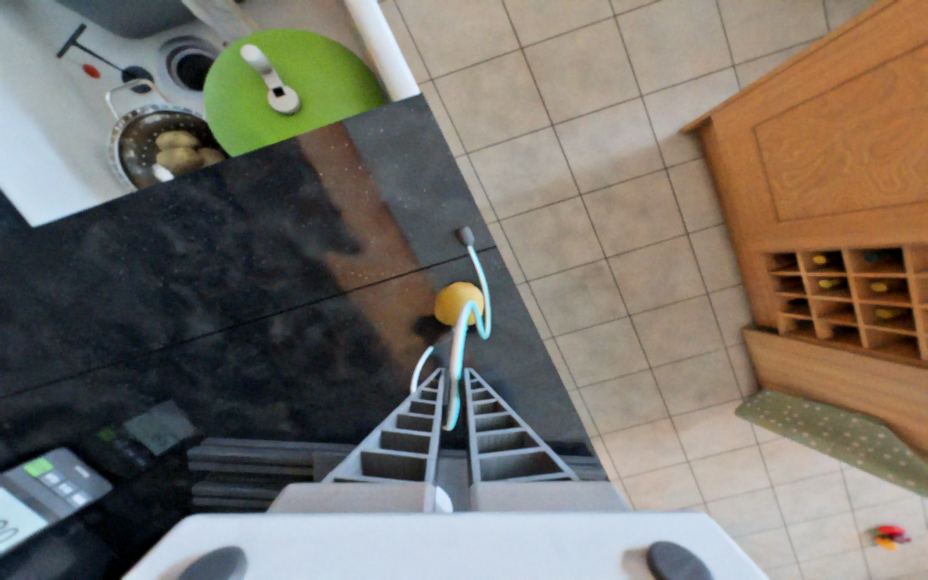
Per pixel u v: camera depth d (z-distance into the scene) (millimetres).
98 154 445
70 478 341
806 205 839
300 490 57
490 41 1031
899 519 1509
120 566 393
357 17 293
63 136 411
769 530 1521
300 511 52
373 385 342
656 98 1073
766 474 1443
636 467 1430
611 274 1218
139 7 428
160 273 312
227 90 372
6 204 321
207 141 486
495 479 75
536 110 1080
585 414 1363
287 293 317
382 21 294
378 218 300
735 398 1349
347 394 345
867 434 940
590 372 1316
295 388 342
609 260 1204
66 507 329
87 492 345
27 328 324
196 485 342
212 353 332
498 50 1037
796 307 1092
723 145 968
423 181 292
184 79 509
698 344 1289
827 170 760
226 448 337
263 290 316
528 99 1072
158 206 296
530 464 76
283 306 320
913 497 1479
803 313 1038
